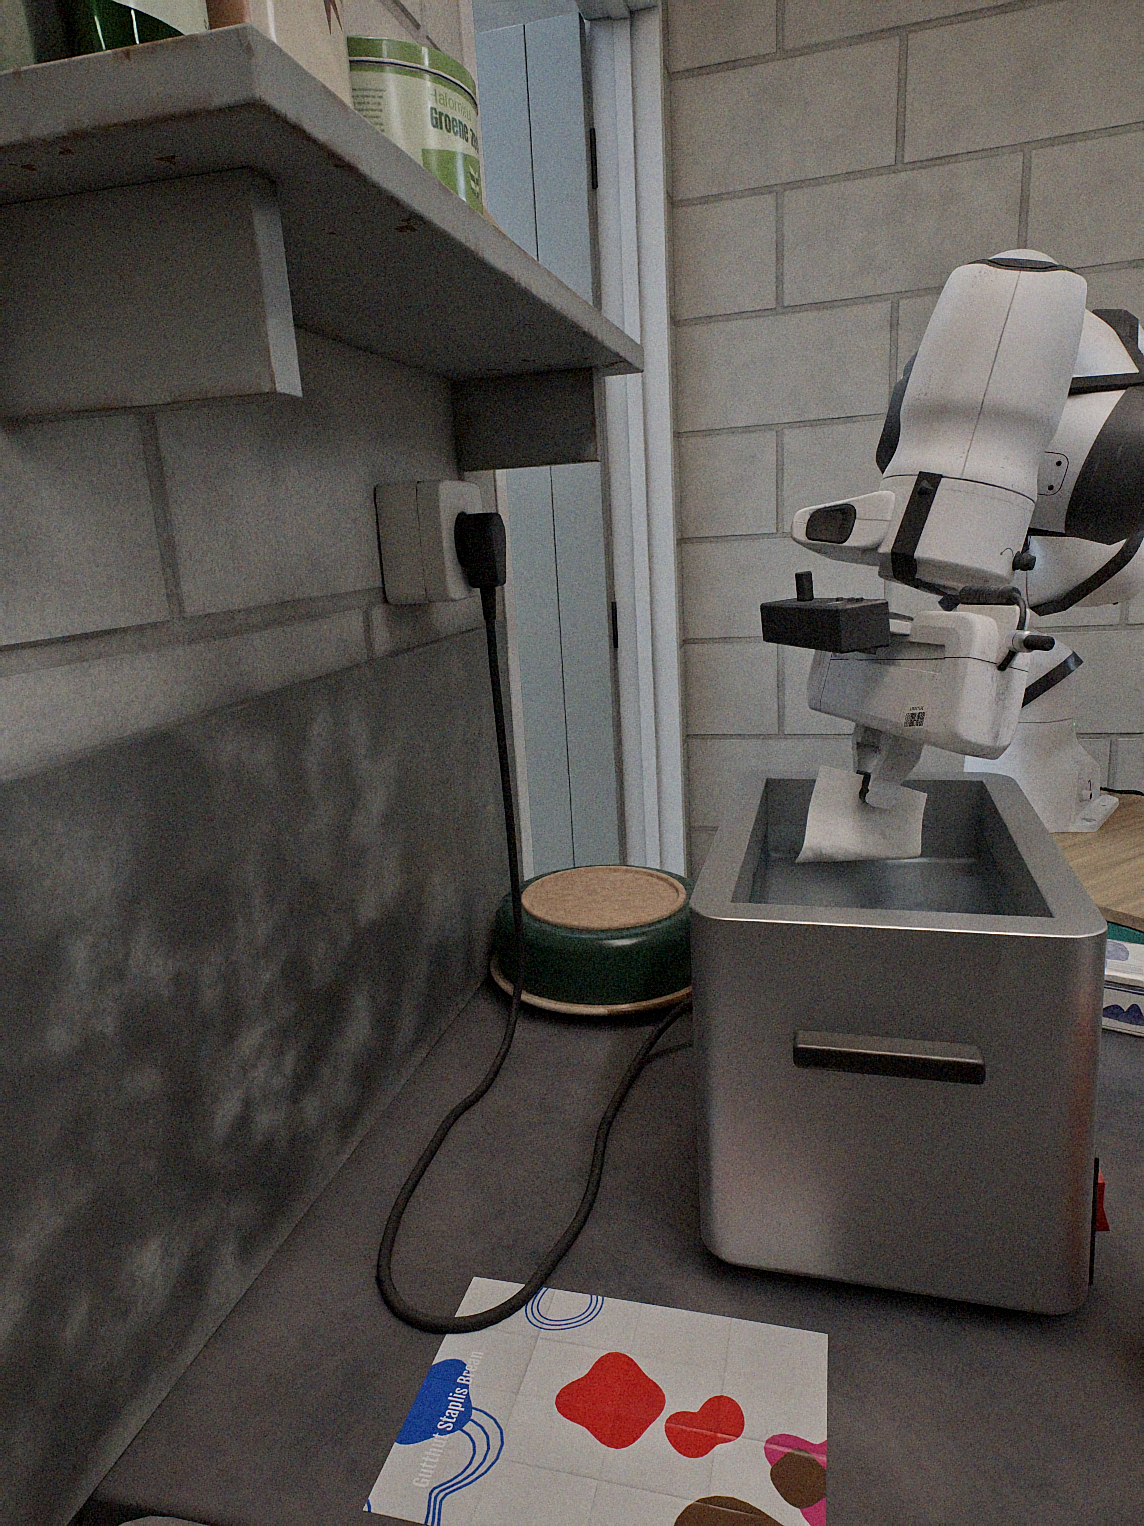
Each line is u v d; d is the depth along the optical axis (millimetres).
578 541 1883
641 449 1845
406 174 381
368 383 679
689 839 2104
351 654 655
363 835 644
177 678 486
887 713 592
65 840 400
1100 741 1869
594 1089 689
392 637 714
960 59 1682
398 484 682
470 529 697
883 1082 456
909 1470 410
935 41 1686
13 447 391
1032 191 1698
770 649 1987
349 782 626
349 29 655
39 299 365
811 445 1878
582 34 1695
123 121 300
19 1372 384
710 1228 504
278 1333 497
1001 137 1692
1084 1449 416
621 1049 739
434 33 787
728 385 1892
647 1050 710
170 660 481
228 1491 419
